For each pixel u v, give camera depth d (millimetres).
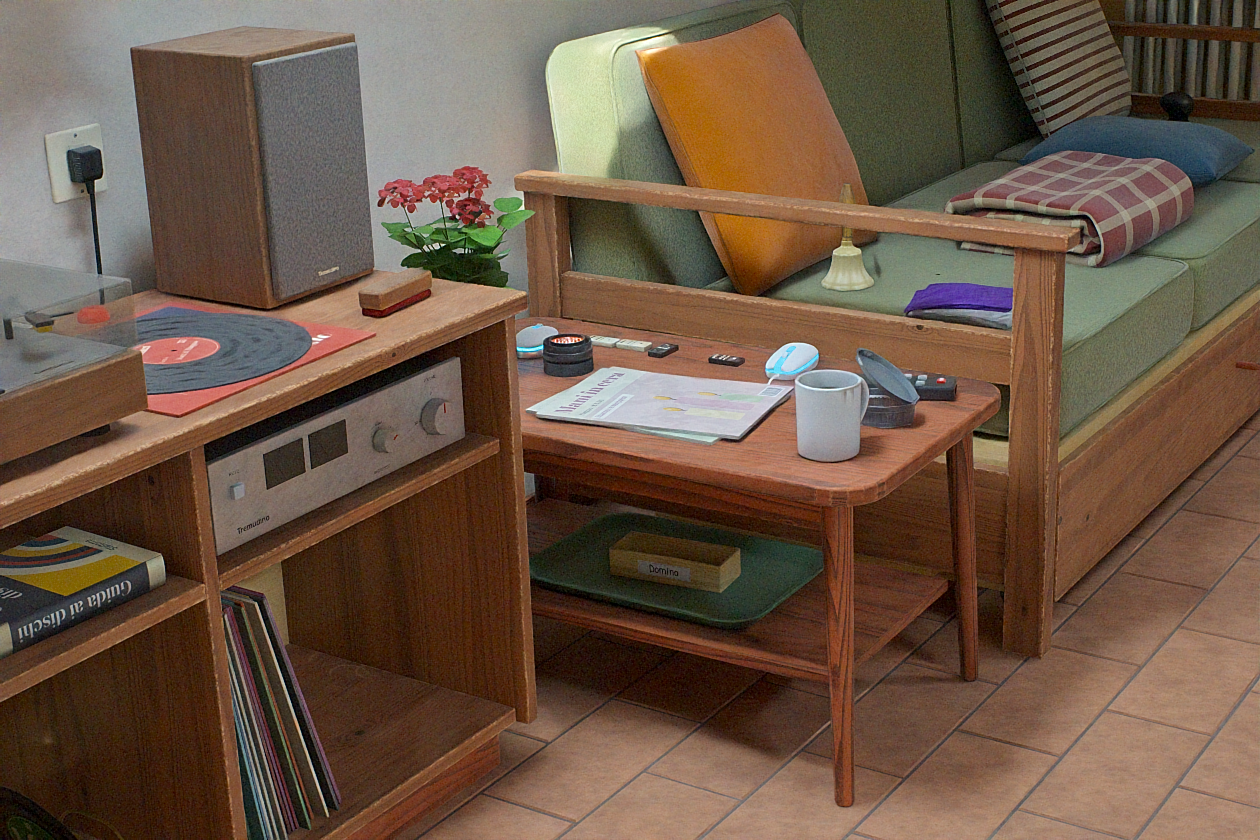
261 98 2221
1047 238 2599
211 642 2036
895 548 2893
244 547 2100
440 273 2639
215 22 2532
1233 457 3554
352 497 2230
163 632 2074
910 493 2852
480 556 2481
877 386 2452
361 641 2649
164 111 2298
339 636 2671
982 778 2493
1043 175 3334
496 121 3058
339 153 2343
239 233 2288
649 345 2827
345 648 2671
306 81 2277
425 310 2288
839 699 2394
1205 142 3588
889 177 3719
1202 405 3280
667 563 2693
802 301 3000
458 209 2669
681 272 3145
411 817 2423
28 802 1997
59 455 1853
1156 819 2385
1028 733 2600
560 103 3044
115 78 2407
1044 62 3985
